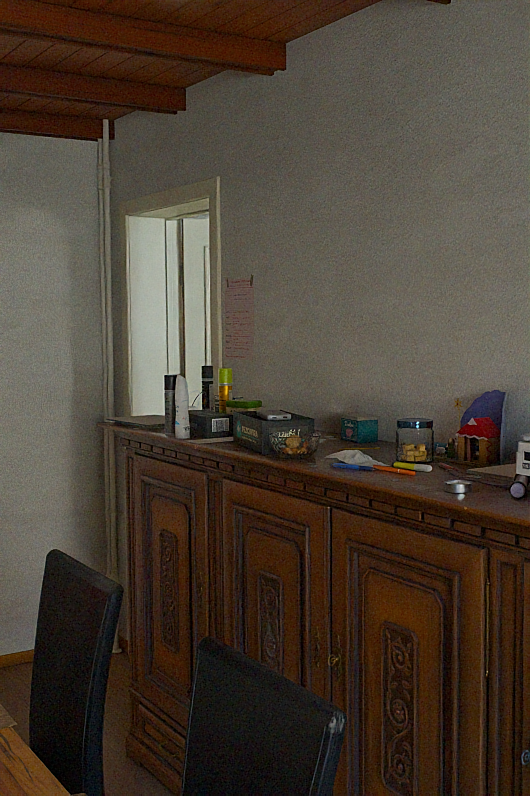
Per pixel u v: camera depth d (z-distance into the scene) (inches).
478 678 76.76
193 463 116.44
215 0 109.58
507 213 95.60
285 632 101.01
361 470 90.40
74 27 111.76
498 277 97.01
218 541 113.47
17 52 130.22
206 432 115.67
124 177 172.44
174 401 118.15
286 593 100.49
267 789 61.60
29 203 171.37
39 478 175.31
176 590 121.93
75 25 111.81
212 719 68.00
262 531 104.08
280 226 130.29
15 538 173.62
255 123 134.44
